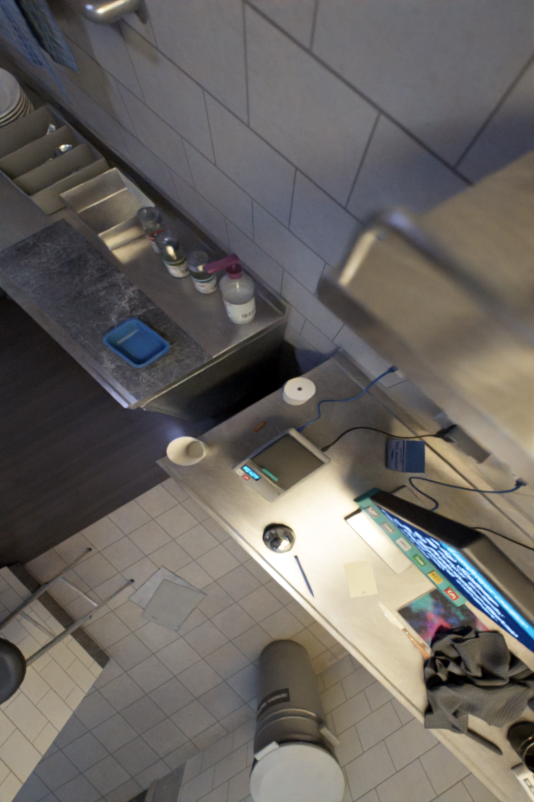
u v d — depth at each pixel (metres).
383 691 1.212
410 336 0.117
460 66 0.192
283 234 0.479
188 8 0.298
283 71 0.277
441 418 0.482
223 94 0.349
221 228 0.624
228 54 0.305
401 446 0.611
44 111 0.705
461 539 0.312
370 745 1.061
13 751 0.974
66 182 0.688
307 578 0.652
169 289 0.717
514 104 0.188
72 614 1.491
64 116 0.753
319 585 0.650
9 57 0.722
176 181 0.608
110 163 0.749
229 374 0.918
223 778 1.247
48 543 1.523
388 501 0.498
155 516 1.539
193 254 0.602
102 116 0.625
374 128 0.258
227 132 0.393
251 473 0.569
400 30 0.200
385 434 0.683
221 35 0.295
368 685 1.271
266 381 1.400
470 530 0.318
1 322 1.639
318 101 0.275
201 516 1.539
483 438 0.128
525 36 0.165
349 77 0.242
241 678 1.463
